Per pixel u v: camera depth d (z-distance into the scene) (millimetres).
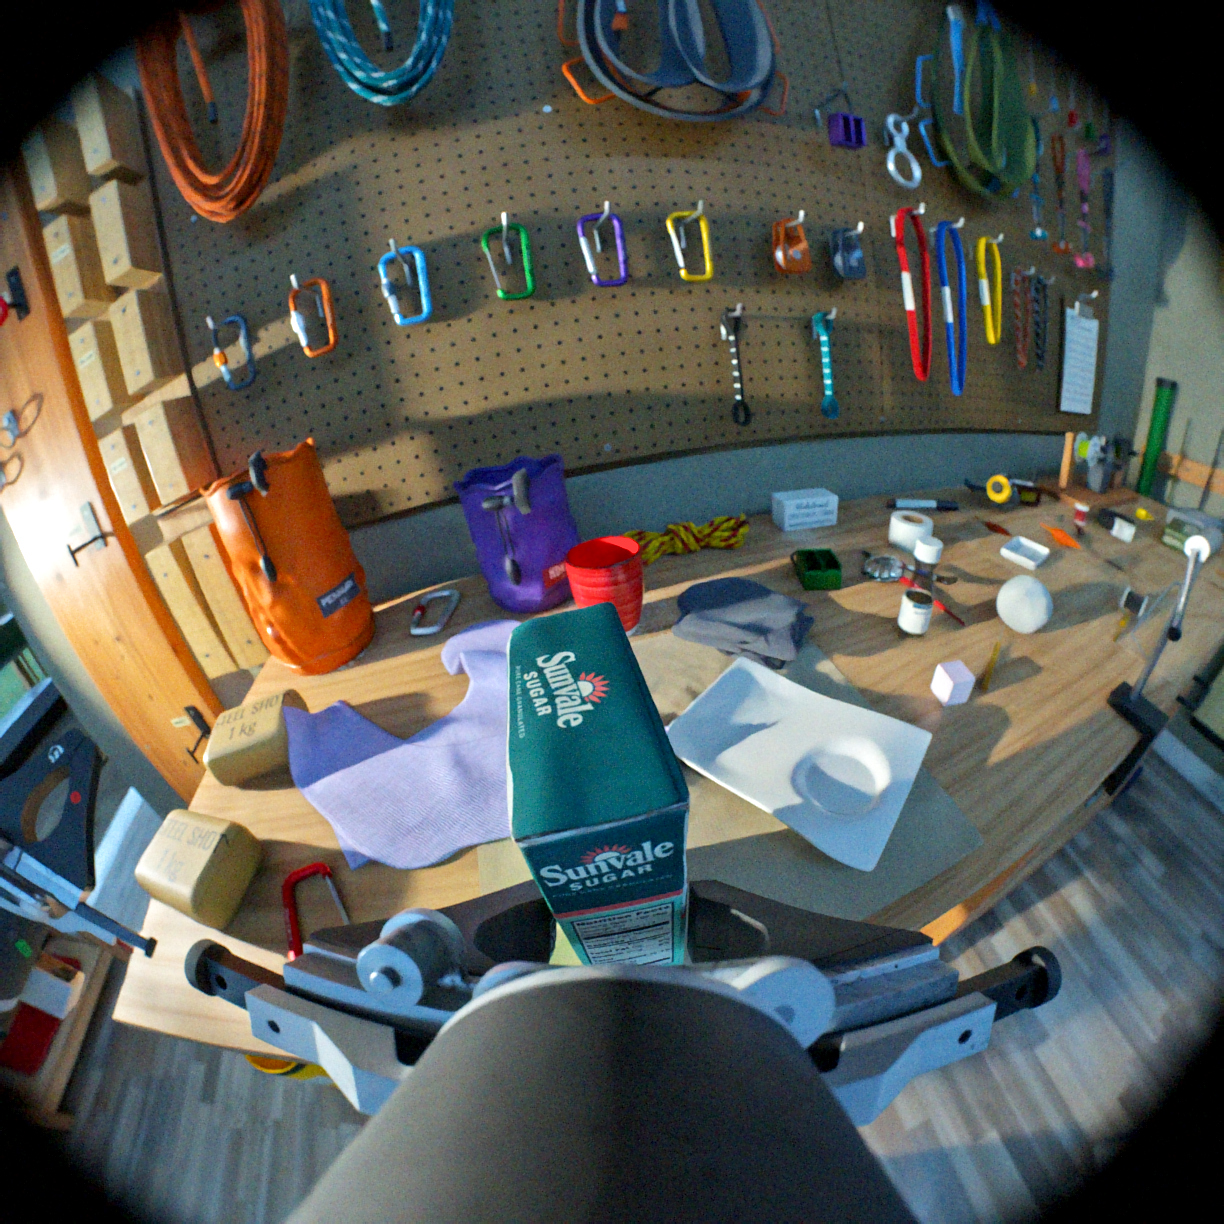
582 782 99
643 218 426
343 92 256
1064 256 440
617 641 143
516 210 400
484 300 456
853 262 434
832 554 478
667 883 108
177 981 179
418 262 391
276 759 347
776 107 333
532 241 426
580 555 460
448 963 66
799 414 595
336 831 297
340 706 429
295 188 317
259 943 217
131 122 177
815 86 307
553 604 519
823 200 418
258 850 268
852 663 368
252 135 219
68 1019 503
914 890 196
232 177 279
